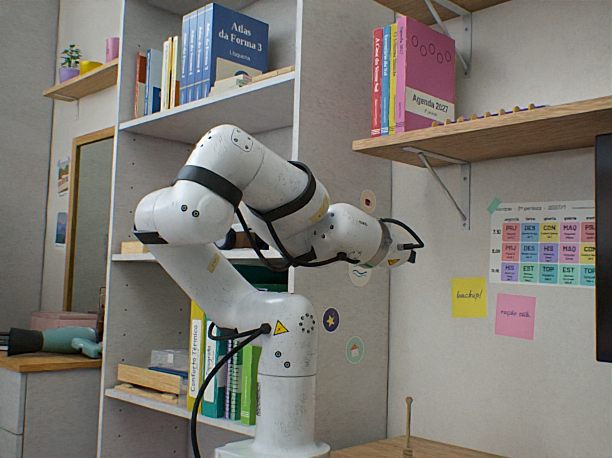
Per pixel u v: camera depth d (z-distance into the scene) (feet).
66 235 8.286
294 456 2.789
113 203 5.616
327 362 4.146
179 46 5.386
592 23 3.743
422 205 4.476
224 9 5.106
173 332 5.979
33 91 8.681
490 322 4.048
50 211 8.687
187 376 5.153
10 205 8.421
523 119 3.207
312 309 2.944
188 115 5.125
